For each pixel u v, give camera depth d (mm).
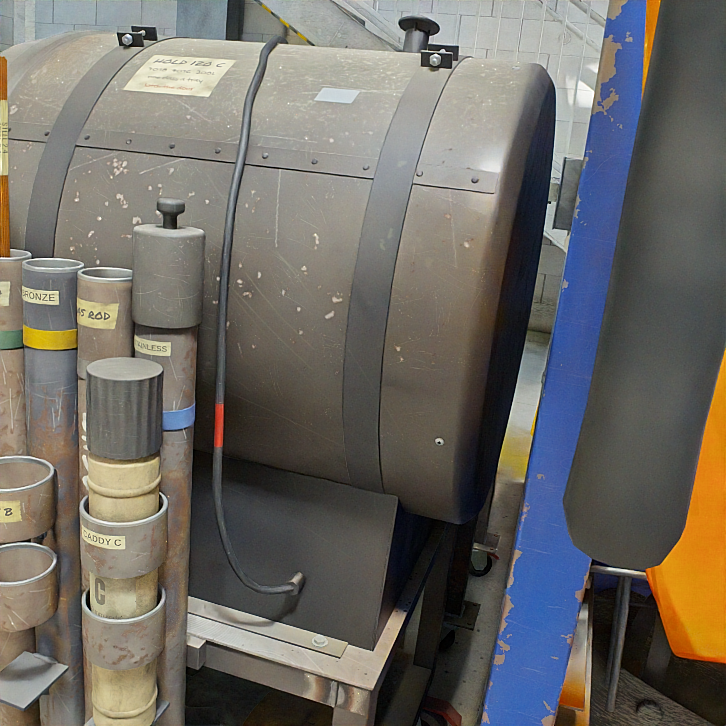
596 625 1142
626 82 481
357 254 685
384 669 842
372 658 821
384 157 697
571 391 541
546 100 792
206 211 728
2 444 758
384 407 716
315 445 779
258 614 868
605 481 141
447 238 667
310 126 730
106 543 642
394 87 747
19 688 762
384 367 698
